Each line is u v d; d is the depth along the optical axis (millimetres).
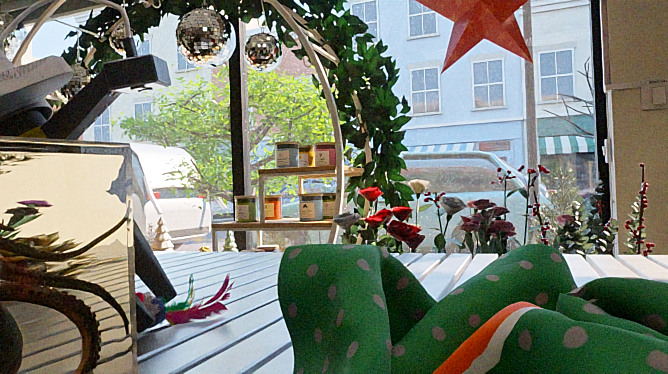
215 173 6231
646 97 1414
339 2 1612
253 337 416
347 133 1595
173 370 342
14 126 409
